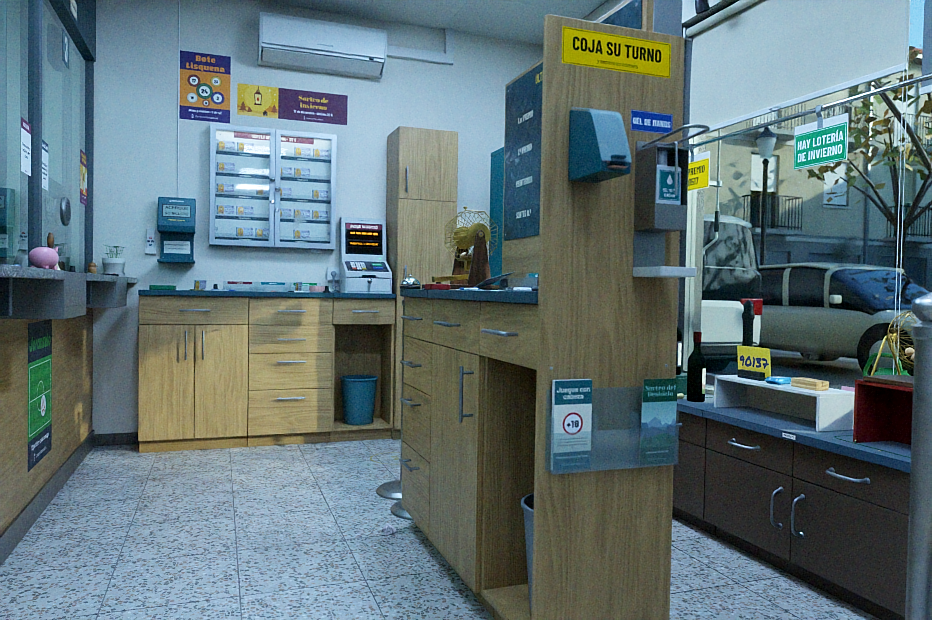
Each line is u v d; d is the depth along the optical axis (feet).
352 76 15.242
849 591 7.270
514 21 15.364
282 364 13.892
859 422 7.190
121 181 13.760
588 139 5.047
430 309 8.229
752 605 7.193
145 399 13.061
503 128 16.489
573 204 5.366
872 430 7.247
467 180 16.222
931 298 4.349
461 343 7.171
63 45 11.193
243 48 14.458
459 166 16.145
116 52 13.661
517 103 7.994
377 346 15.559
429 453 8.218
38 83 9.468
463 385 7.102
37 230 9.517
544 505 5.360
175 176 14.091
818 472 7.416
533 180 7.567
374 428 14.634
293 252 14.929
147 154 13.904
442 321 7.785
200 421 13.402
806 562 7.557
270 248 14.765
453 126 16.065
